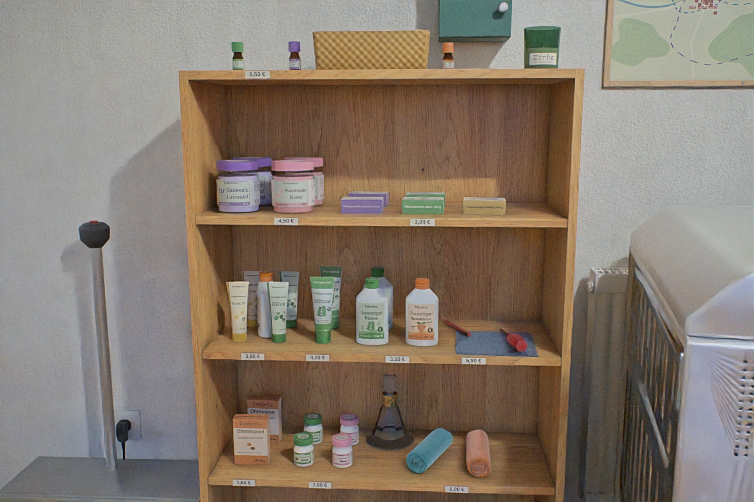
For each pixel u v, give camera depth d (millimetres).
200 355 1577
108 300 1905
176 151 1820
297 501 1938
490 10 1610
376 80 1509
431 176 1755
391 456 1731
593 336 1735
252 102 1749
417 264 1797
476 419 1863
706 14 1678
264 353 1571
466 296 1805
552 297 1649
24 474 1877
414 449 1660
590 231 1791
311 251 1808
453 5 1613
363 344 1622
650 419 1280
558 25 1707
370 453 1747
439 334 1695
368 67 1505
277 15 1743
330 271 1727
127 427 1945
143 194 1846
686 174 1751
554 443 1604
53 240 1884
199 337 1570
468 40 1685
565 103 1517
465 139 1733
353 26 1737
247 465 1688
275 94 1742
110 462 1889
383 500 1921
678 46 1695
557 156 1605
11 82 1815
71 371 1949
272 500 1942
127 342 1924
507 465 1687
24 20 1784
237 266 1828
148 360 1929
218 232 1695
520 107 1711
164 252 1871
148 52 1779
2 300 1924
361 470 1663
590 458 1797
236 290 1628
